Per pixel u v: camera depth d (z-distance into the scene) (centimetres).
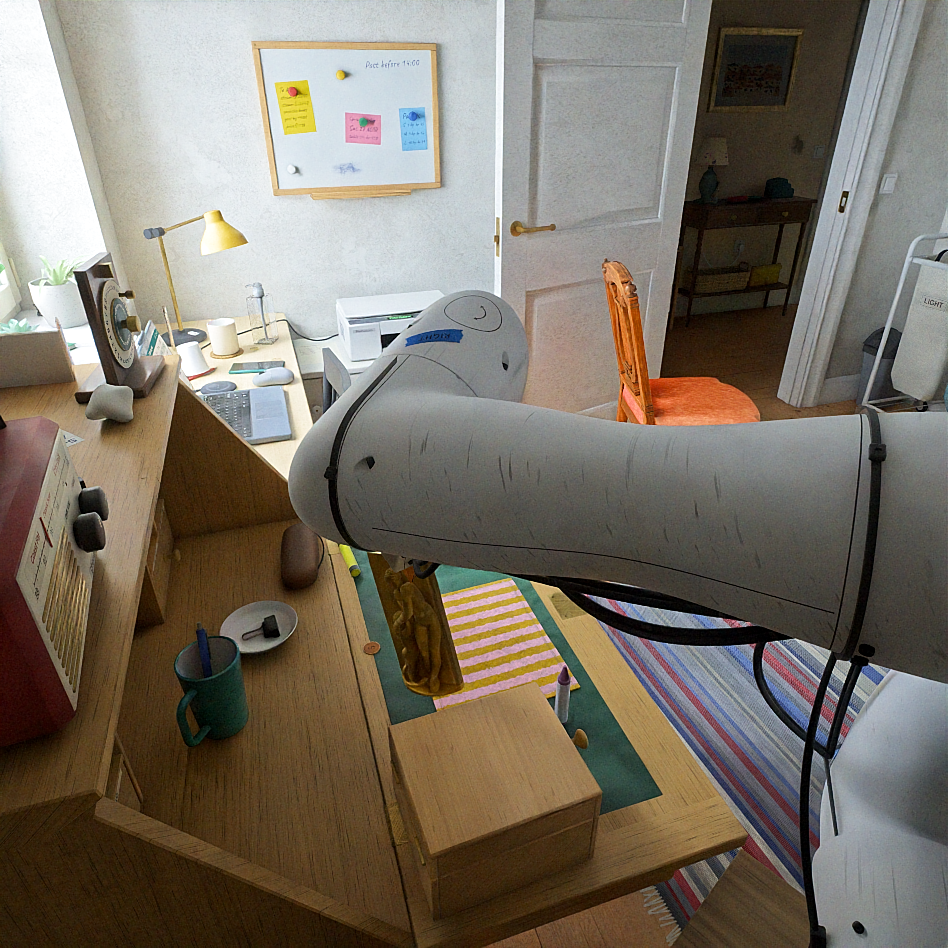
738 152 445.8
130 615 53.0
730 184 455.1
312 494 39.6
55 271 177.2
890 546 26.5
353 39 212.0
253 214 226.8
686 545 31.1
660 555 32.0
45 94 177.4
